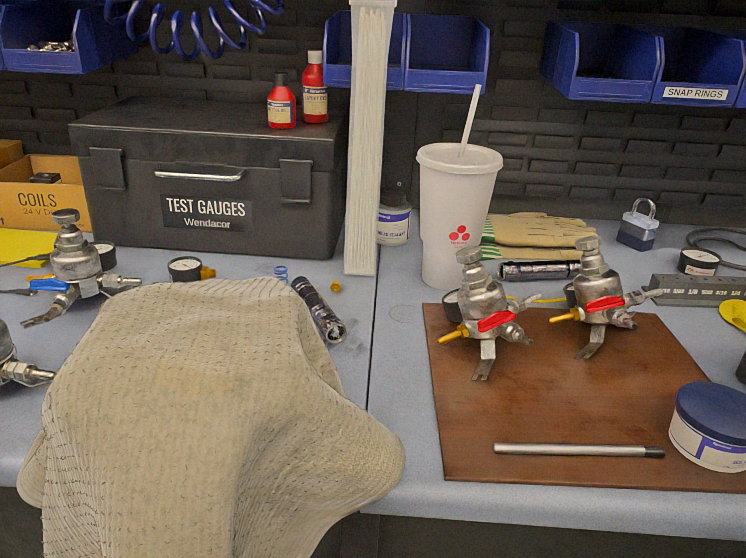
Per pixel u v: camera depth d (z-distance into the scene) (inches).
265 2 34.92
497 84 36.06
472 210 28.00
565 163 38.15
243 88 37.36
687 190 38.88
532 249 35.02
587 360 25.08
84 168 31.38
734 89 28.56
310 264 32.61
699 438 19.43
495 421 21.39
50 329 25.85
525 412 21.90
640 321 28.18
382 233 34.96
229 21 35.43
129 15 26.30
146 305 14.85
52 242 33.24
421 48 35.21
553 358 25.11
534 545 26.15
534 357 25.12
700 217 40.23
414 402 22.44
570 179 38.98
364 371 24.06
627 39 32.06
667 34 34.06
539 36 34.86
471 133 37.57
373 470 14.16
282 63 36.51
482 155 28.78
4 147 36.82
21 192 34.01
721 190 38.76
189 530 11.72
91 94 37.80
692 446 19.74
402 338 26.36
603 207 40.28
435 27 34.58
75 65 29.79
